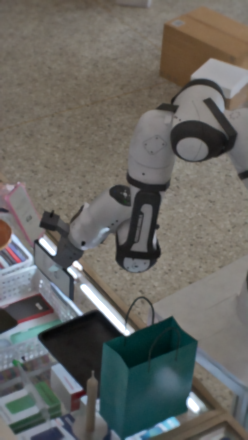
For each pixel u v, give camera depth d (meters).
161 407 2.496
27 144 5.095
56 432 2.658
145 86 5.570
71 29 6.007
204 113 2.398
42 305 3.080
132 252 2.636
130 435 2.489
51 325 3.022
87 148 5.098
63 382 2.764
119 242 2.678
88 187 4.858
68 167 4.969
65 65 5.690
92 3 6.273
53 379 2.815
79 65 5.699
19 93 5.446
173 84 5.603
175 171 4.995
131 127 5.261
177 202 4.810
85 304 4.256
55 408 2.738
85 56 5.777
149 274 4.419
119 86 5.554
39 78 5.571
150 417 2.493
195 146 2.376
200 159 2.409
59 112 5.327
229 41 5.362
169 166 2.535
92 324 2.777
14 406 2.716
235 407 3.413
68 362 2.666
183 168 5.017
